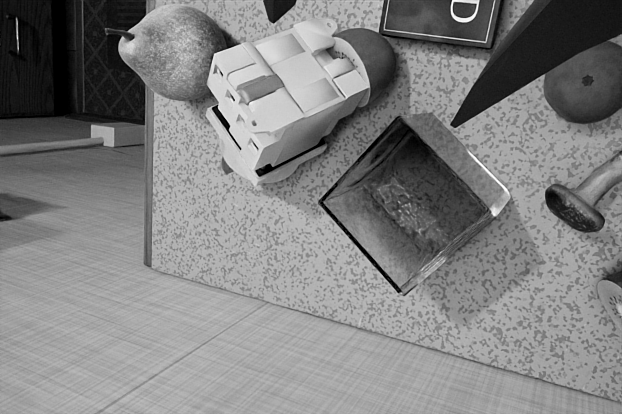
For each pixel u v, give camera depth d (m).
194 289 0.497
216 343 0.404
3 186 0.805
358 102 0.374
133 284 0.496
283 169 0.392
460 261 0.397
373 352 0.410
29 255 0.545
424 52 0.383
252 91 0.329
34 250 0.560
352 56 0.359
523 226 0.374
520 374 0.396
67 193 0.796
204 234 0.495
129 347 0.388
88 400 0.325
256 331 0.427
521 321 0.386
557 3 0.091
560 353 0.378
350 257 0.435
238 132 0.352
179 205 0.502
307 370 0.378
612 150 0.343
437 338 0.415
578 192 0.338
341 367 0.385
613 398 0.368
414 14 0.367
